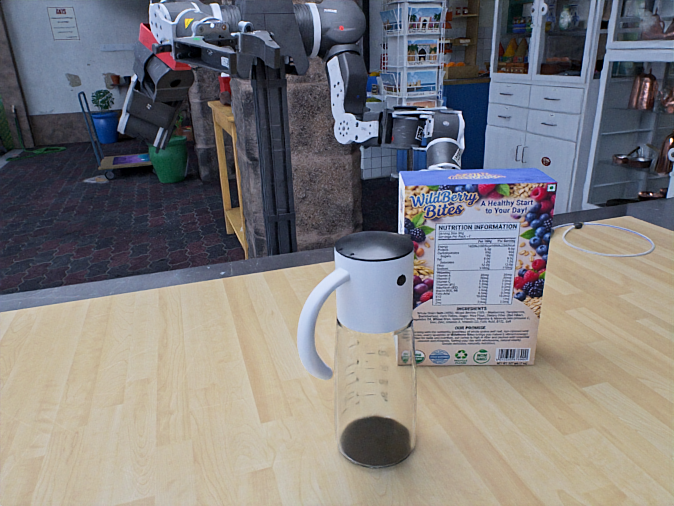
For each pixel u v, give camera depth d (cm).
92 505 39.2
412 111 87.2
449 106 381.6
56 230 364.7
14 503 39.6
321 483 40.4
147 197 439.9
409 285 37.1
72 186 487.7
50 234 356.0
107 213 399.2
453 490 39.4
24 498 40.1
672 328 60.1
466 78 378.2
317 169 205.3
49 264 304.2
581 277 73.8
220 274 79.8
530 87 320.6
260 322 64.8
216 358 57.5
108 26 706.6
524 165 336.8
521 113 331.9
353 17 103.1
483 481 40.1
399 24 217.3
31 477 42.1
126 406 50.2
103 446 45.1
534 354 53.6
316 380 53.0
